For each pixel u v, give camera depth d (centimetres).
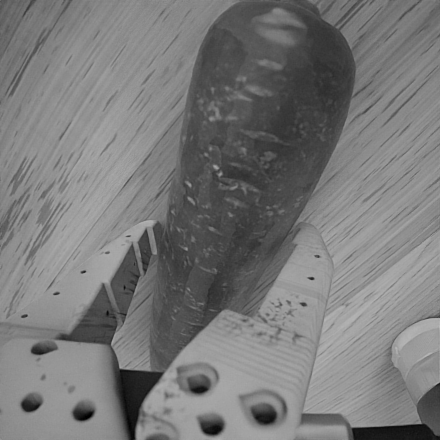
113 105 10.2
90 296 8.1
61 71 9.6
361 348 17.3
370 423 22.4
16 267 13.4
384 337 16.9
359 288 14.9
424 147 11.4
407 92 10.3
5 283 13.8
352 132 11.0
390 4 8.9
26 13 8.6
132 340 16.0
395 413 21.9
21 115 10.2
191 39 9.3
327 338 16.6
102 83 9.8
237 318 5.8
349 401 20.3
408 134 11.1
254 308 15.2
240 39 6.2
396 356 16.4
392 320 16.2
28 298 14.3
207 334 5.3
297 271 8.6
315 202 12.4
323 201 12.4
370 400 20.5
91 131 10.6
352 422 22.0
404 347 16.1
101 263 9.3
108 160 11.2
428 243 13.7
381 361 18.1
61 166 11.2
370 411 21.3
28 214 12.1
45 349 5.5
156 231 11.6
